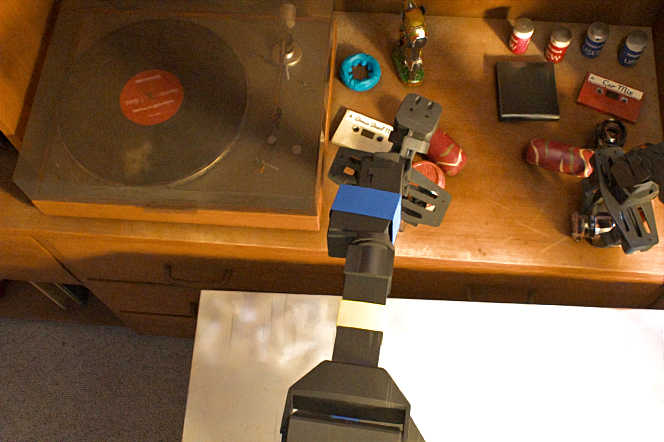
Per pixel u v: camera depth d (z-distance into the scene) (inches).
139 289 56.71
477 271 46.55
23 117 44.57
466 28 51.41
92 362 73.08
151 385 71.96
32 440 70.37
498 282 48.05
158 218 45.34
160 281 54.37
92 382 72.31
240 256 47.92
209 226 46.39
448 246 45.21
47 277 56.03
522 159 47.29
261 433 40.33
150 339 73.75
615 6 49.30
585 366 40.98
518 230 45.42
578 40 50.65
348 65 49.84
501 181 46.75
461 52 50.65
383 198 29.74
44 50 46.68
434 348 41.74
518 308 42.43
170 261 50.07
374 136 47.97
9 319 75.16
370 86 49.33
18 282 72.93
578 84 49.29
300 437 23.02
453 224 45.76
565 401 40.30
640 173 36.78
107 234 46.47
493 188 46.59
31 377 72.74
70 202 44.38
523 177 46.80
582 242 44.95
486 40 50.95
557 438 39.56
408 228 45.78
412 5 45.13
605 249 44.71
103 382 72.26
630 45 47.79
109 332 74.20
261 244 45.77
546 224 45.50
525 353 41.41
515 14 51.01
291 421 23.12
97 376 72.52
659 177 35.86
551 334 41.76
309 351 41.97
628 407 40.02
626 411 39.95
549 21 51.33
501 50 50.58
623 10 49.58
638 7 49.17
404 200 35.46
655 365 40.84
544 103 48.00
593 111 48.44
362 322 26.11
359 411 24.24
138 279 54.41
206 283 50.11
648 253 44.50
